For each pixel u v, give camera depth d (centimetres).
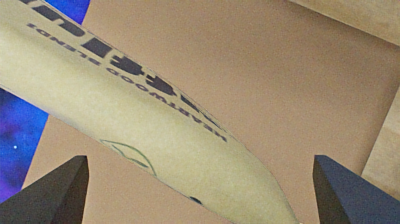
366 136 30.9
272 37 31.6
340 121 31.1
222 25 31.8
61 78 10.4
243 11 31.8
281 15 31.6
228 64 31.7
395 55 31.1
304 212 30.9
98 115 10.5
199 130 11.1
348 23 31.4
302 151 31.1
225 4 31.9
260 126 31.3
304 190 30.9
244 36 31.7
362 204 10.8
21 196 11.2
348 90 31.1
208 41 31.8
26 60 10.3
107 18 32.3
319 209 12.9
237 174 11.0
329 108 31.1
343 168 12.6
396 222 10.1
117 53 12.8
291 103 31.3
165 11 32.1
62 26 12.1
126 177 31.6
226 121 31.5
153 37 32.0
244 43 31.7
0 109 32.2
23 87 10.4
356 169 30.8
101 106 10.5
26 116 32.1
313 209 30.9
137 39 32.1
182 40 31.9
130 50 32.1
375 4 31.3
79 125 10.9
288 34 31.5
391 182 30.7
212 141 11.1
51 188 11.6
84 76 10.5
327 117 31.1
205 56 31.8
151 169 11.0
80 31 12.6
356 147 30.9
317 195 13.1
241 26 31.7
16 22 10.8
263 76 31.5
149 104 10.9
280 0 31.7
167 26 32.0
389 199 11.1
